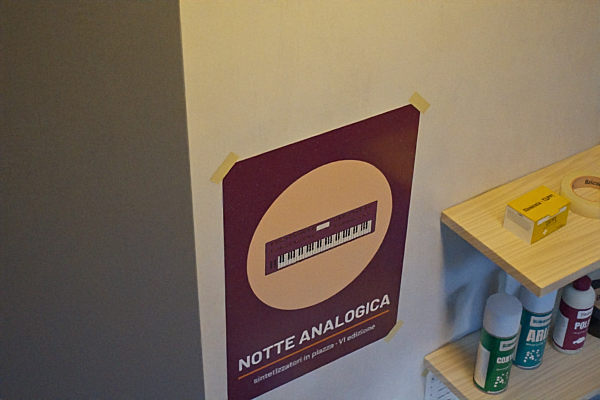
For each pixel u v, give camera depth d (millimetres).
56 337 1196
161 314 1279
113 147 1101
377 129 1453
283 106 1324
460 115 1549
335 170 1447
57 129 1047
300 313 1571
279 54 1274
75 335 1212
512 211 1574
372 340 1725
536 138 1699
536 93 1633
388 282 1665
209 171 1308
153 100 1099
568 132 1746
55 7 974
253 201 1382
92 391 1279
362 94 1399
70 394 1259
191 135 1259
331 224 1503
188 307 1302
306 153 1394
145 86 1084
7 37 962
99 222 1144
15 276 1114
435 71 1463
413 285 1713
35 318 1162
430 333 1823
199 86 1226
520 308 1672
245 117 1295
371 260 1607
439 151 1565
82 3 989
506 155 1674
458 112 1542
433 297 1768
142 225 1183
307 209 1455
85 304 1196
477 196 1681
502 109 1603
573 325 1802
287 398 1670
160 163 1151
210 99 1247
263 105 1303
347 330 1667
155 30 1054
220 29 1200
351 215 1520
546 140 1720
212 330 1472
